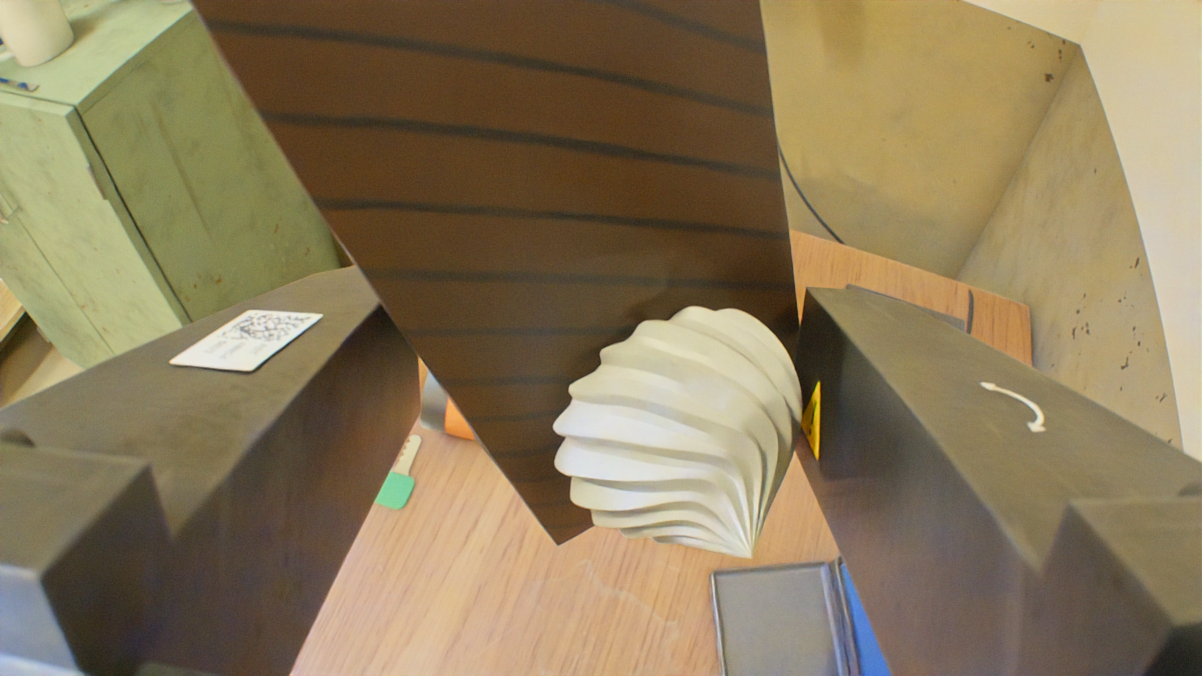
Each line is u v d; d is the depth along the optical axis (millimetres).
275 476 62
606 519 97
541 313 88
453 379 88
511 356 90
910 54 608
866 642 363
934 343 89
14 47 605
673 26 70
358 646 365
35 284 995
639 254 88
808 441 104
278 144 61
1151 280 354
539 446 104
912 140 678
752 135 84
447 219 74
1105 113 458
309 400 70
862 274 543
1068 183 514
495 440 99
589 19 66
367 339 89
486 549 404
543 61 67
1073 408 72
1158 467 59
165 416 61
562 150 74
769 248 97
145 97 672
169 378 68
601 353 92
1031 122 607
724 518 89
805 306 110
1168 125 360
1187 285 314
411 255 75
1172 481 56
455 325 83
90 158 627
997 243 670
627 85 72
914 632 63
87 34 667
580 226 82
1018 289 582
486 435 98
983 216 712
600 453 91
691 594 393
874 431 79
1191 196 323
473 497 423
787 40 645
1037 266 549
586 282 88
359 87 61
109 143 644
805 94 684
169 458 54
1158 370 326
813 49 642
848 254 555
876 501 77
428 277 77
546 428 102
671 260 91
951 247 760
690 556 407
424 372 474
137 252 741
